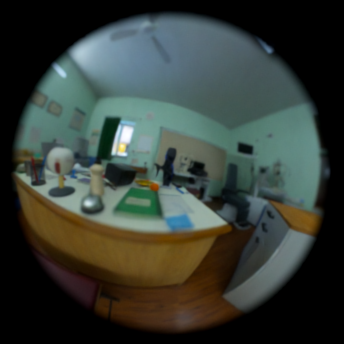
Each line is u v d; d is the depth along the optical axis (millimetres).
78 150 1309
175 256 217
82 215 136
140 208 255
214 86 1119
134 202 286
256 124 1489
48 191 110
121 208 223
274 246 128
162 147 2305
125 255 178
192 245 224
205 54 481
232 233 947
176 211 309
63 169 153
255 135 1584
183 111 2226
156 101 2016
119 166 448
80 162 1429
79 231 137
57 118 580
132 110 1914
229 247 677
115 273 178
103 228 136
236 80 745
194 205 395
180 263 231
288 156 710
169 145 2339
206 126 2442
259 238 345
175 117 2203
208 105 1810
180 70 924
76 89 661
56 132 678
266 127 1189
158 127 2145
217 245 746
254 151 1661
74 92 661
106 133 1775
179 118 2231
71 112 872
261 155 1439
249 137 1806
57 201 115
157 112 2077
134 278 201
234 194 1595
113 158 1985
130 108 1890
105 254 162
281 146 861
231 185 1595
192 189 1716
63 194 152
